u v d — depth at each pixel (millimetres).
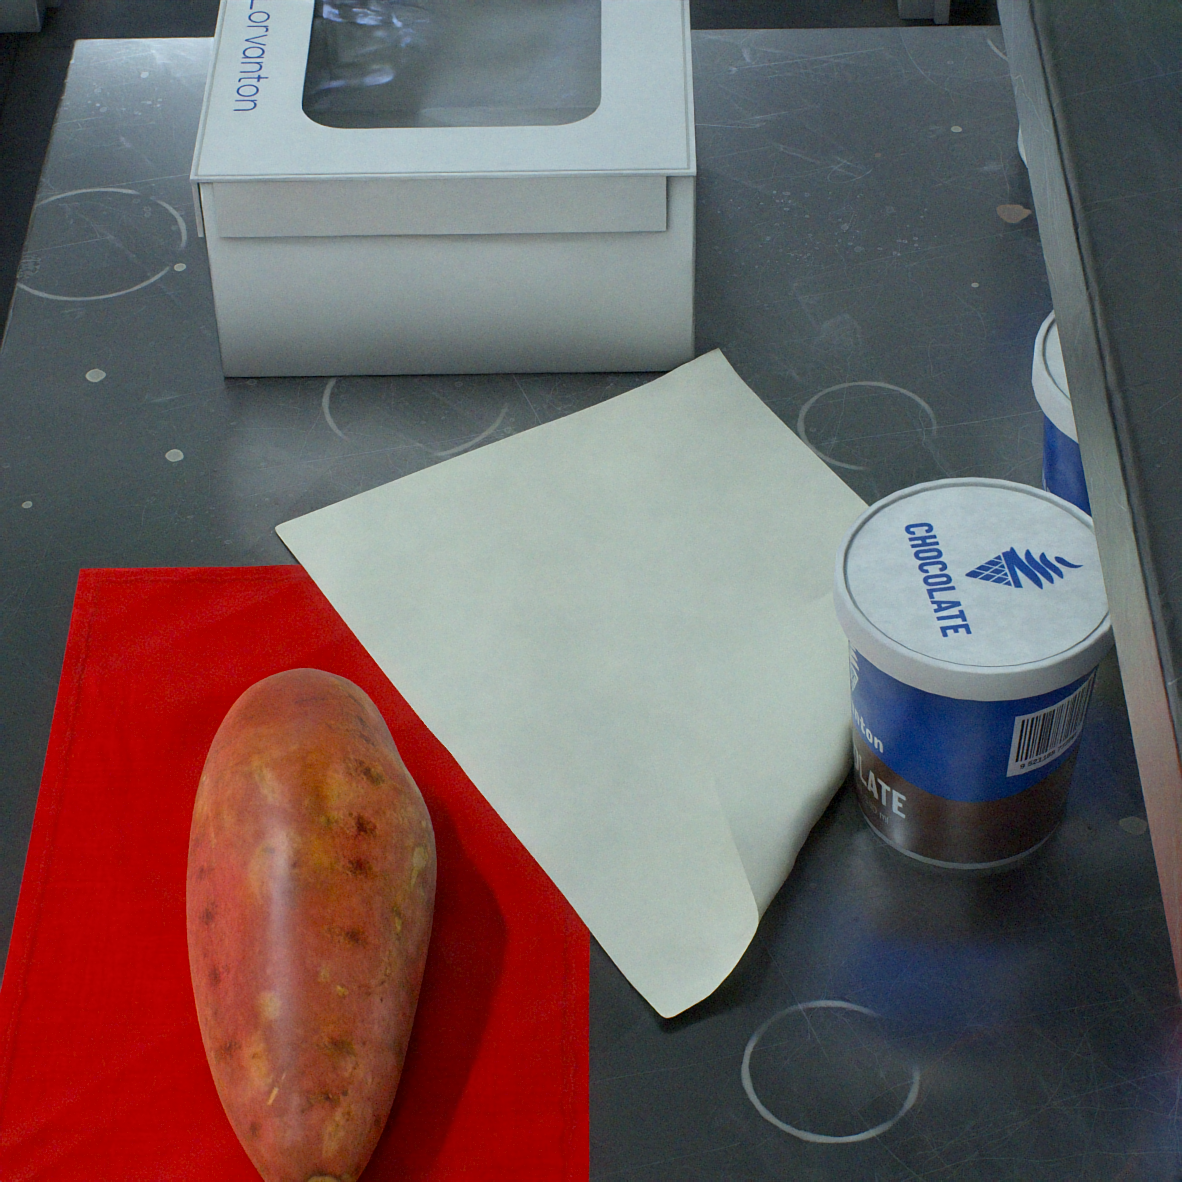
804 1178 967
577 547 1192
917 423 1247
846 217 1355
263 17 1297
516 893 1058
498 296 1249
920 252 1335
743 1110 988
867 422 1248
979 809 1039
